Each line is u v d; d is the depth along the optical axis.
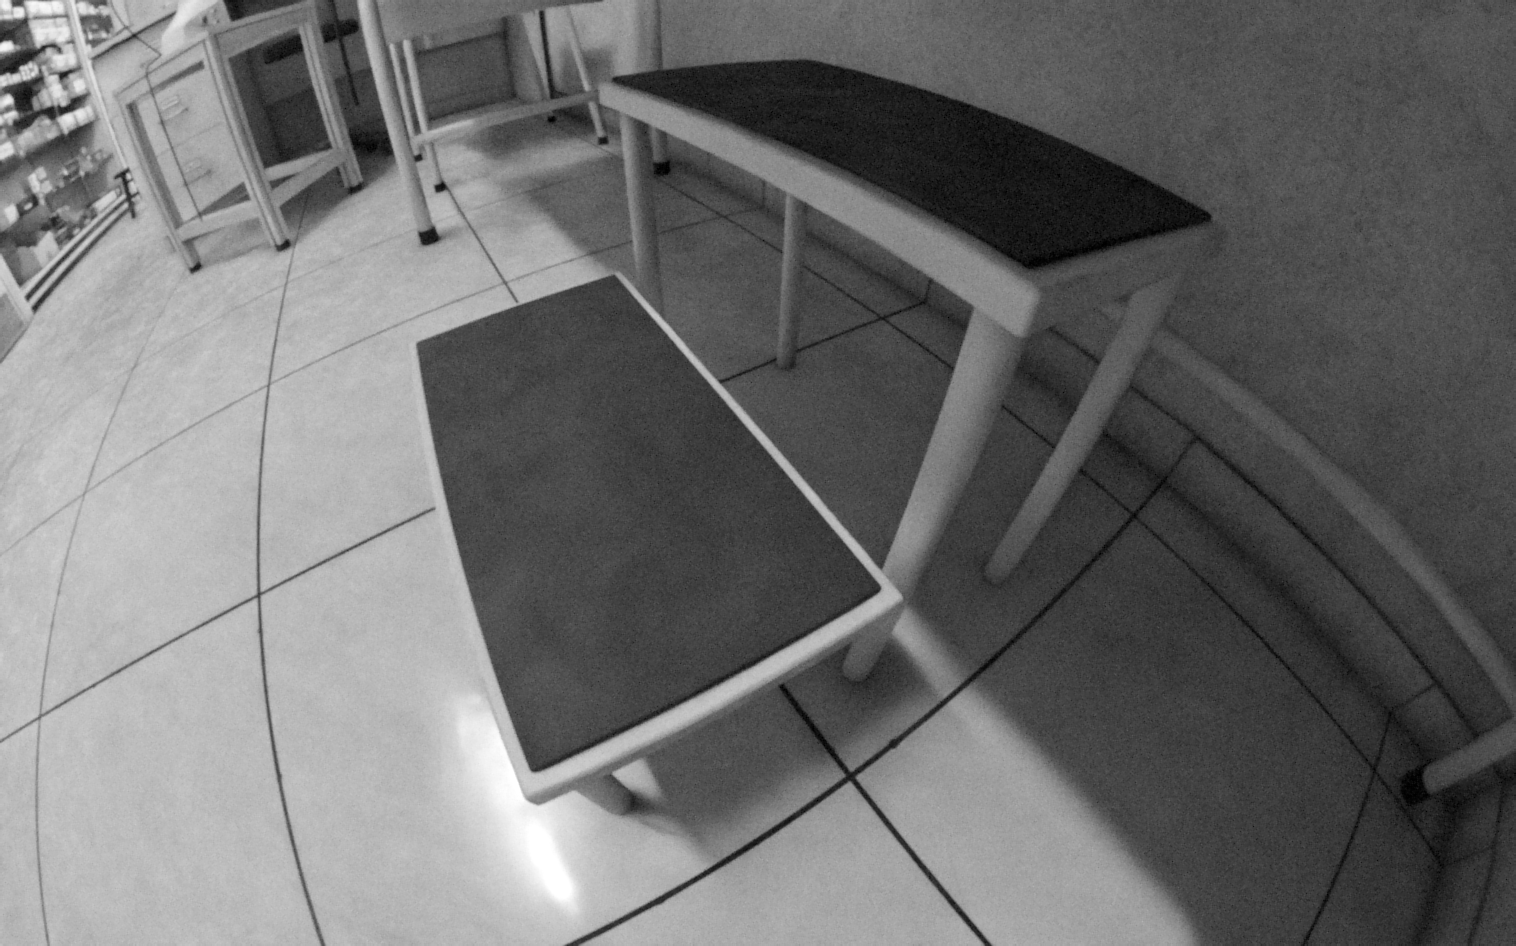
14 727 0.259
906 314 0.734
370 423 0.593
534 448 0.326
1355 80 0.196
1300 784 0.289
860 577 0.267
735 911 0.290
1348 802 0.262
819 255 0.847
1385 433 0.288
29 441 0.597
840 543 0.281
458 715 0.373
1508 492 0.175
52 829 0.210
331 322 0.760
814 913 0.288
